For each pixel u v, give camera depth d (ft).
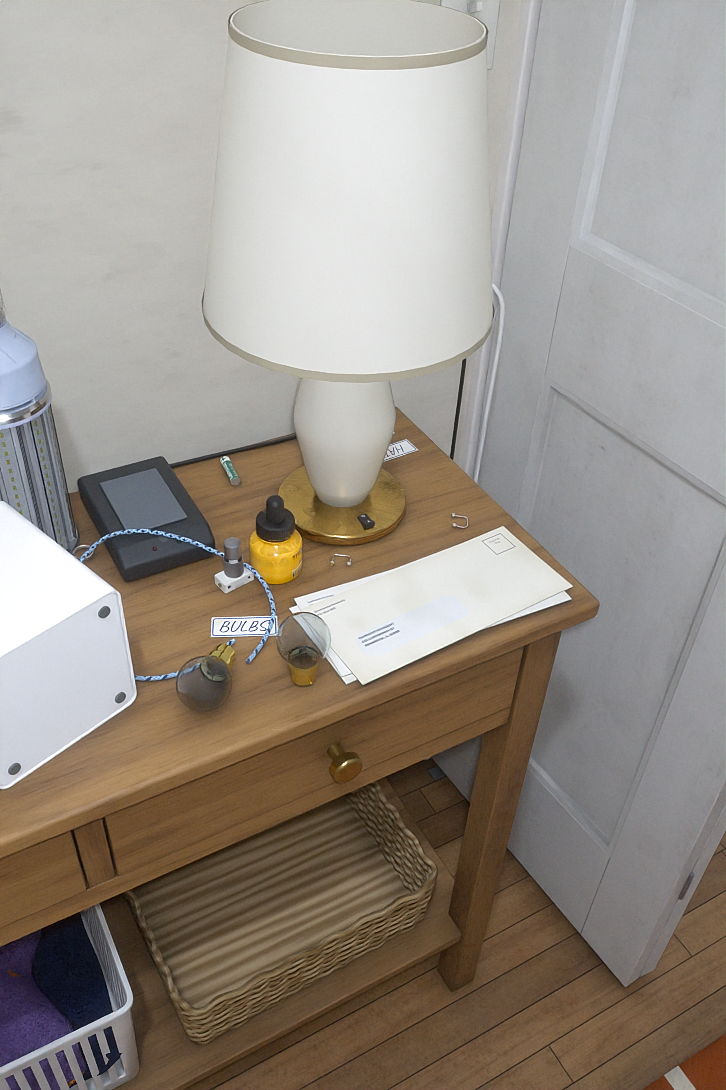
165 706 2.608
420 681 2.751
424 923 4.343
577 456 3.716
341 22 2.612
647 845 4.115
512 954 4.824
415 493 3.378
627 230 3.136
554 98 3.168
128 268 3.023
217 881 4.444
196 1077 3.822
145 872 2.797
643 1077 4.403
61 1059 3.631
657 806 3.964
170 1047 3.897
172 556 2.979
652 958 4.598
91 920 3.996
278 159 2.256
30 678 2.269
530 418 3.828
